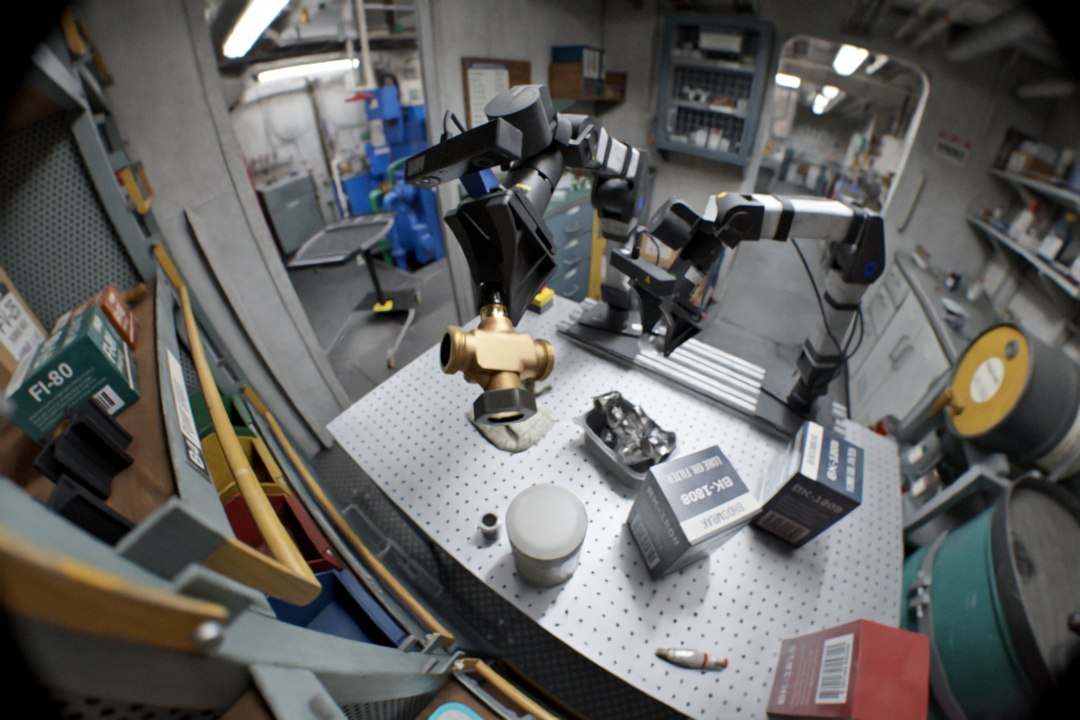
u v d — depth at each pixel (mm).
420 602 531
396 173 2818
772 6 1206
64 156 197
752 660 375
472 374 285
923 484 789
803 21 1166
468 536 543
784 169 7285
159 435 167
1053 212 613
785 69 2565
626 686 877
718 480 420
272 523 171
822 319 543
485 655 622
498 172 1801
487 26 1242
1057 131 517
